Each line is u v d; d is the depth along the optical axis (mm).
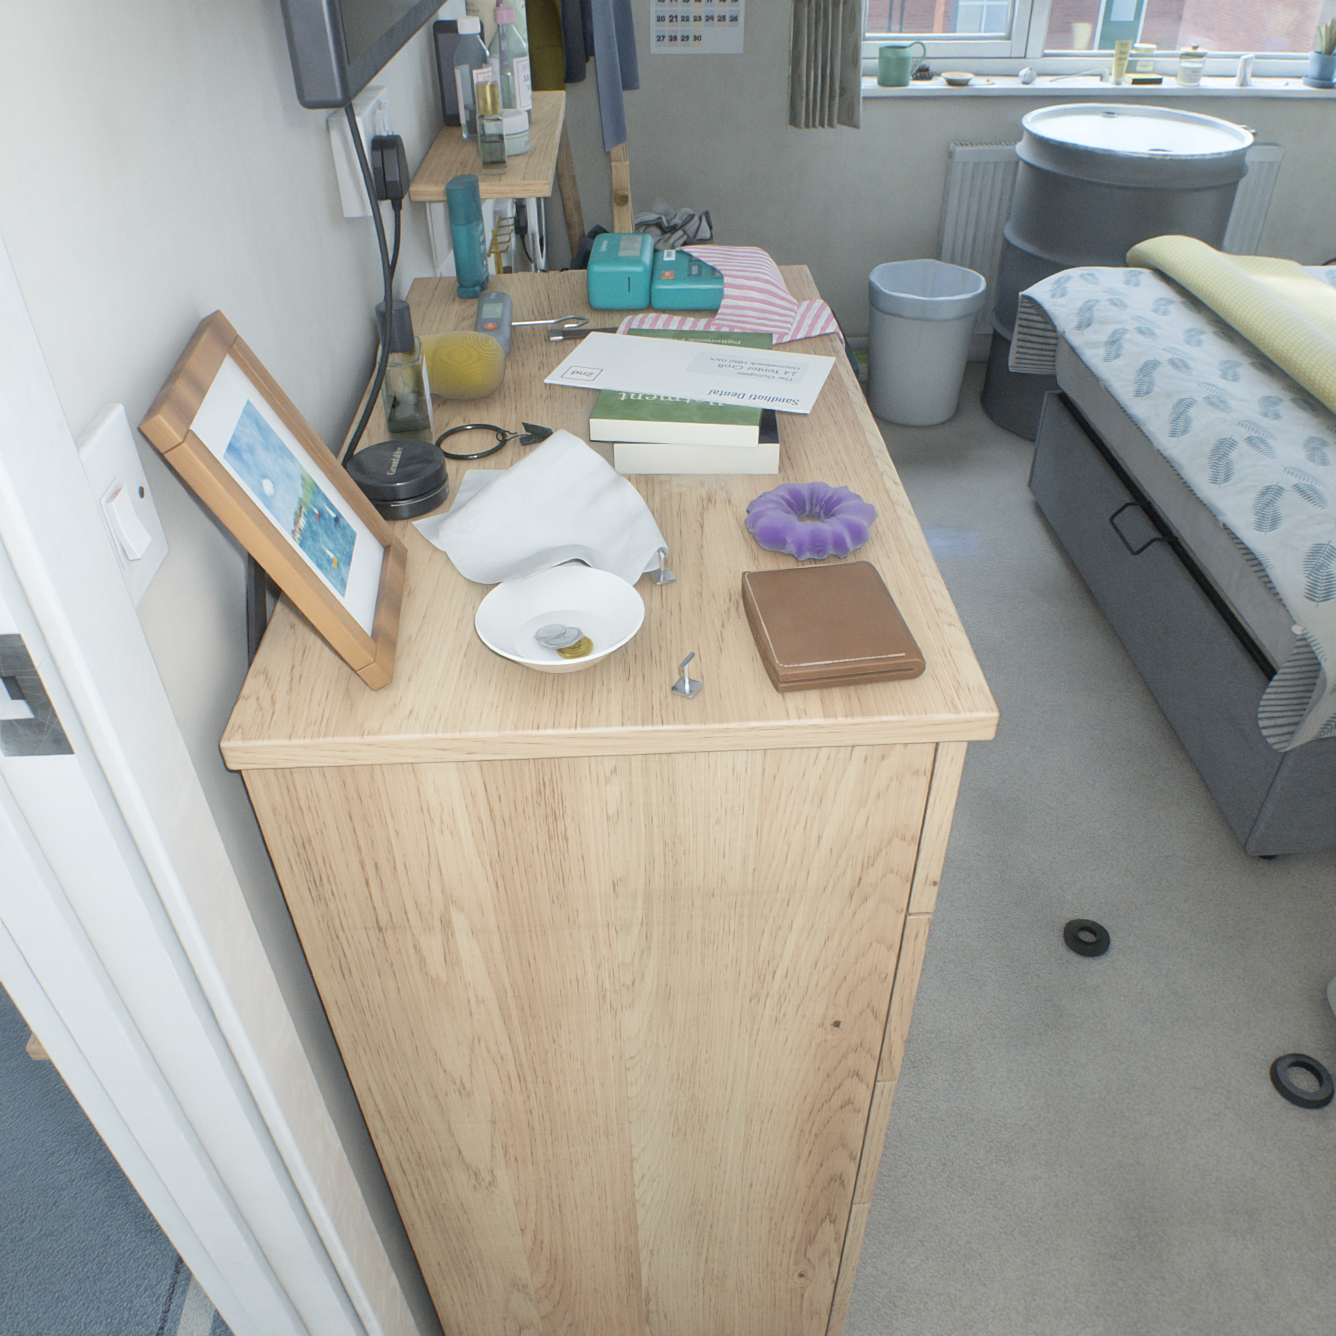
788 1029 837
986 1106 1676
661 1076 870
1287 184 3575
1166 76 3498
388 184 1007
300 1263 813
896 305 3263
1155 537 2314
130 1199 1568
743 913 751
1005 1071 1723
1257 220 3554
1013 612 2697
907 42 3430
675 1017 822
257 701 659
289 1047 733
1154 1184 1570
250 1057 667
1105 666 2524
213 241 686
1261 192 3494
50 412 459
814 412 957
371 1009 801
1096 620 2666
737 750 650
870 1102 919
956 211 3505
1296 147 3502
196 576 646
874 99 3381
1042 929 1940
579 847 705
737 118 3401
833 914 756
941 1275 1479
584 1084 872
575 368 925
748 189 3535
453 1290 1097
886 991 813
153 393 593
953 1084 1707
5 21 449
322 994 789
